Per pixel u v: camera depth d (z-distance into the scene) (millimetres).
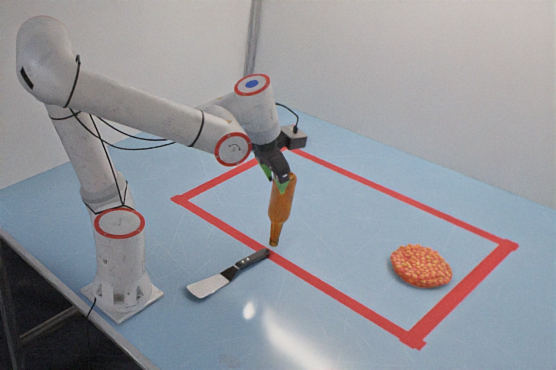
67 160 1911
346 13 1915
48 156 1848
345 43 1962
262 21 2192
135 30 1847
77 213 1669
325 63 2053
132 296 1307
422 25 1741
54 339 2420
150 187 1782
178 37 1991
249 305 1351
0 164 1736
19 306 2584
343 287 1399
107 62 1831
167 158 1930
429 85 1798
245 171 1855
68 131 1205
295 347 1244
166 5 1886
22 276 2752
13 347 2096
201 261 1485
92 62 1790
